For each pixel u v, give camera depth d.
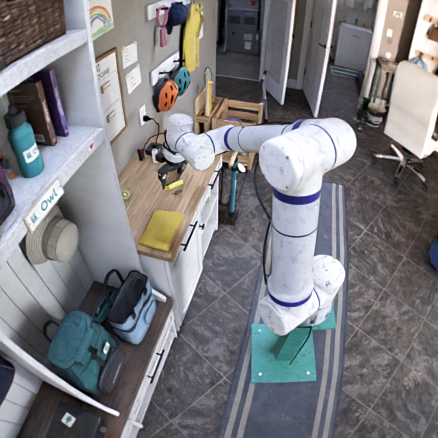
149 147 1.831
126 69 1.501
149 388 1.582
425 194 2.899
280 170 0.752
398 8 3.086
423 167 3.180
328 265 1.187
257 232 2.506
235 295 2.117
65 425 0.994
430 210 2.736
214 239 2.448
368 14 4.774
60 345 0.978
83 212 1.205
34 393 1.153
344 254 2.361
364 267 2.281
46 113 0.746
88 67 0.741
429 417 1.435
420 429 1.392
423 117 2.337
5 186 0.599
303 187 0.775
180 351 1.831
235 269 2.263
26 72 0.521
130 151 1.788
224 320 1.987
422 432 1.378
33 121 0.764
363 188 2.914
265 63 4.150
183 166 1.487
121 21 1.303
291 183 0.740
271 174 0.788
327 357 1.798
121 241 1.272
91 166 1.007
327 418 1.517
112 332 1.432
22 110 0.616
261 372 1.730
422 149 2.563
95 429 1.004
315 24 3.516
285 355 1.726
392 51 3.555
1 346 0.715
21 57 0.520
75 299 1.463
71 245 1.127
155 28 1.652
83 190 1.107
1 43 0.453
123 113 1.571
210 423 1.520
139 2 1.384
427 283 2.158
